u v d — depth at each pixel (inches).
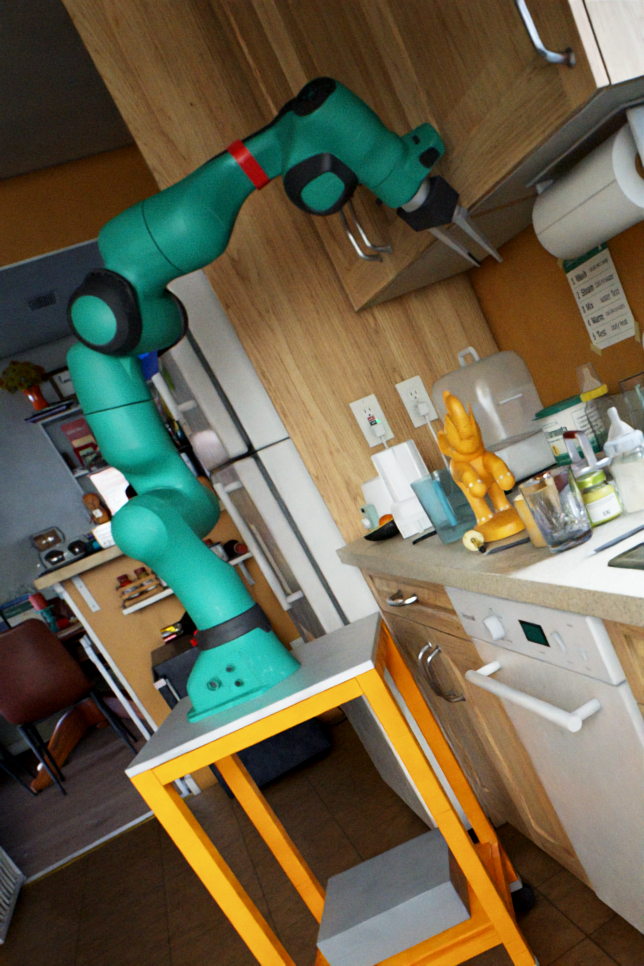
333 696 60.86
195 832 61.63
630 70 41.61
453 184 56.90
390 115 59.10
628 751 49.20
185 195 52.19
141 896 125.52
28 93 109.38
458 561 57.50
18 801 204.35
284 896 108.29
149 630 150.14
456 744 96.19
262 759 144.29
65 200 134.55
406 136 53.02
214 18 76.13
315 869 111.79
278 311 82.45
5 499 244.20
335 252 81.46
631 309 70.08
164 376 92.08
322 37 61.58
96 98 117.89
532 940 80.97
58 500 250.23
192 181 52.69
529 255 78.63
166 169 76.30
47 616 206.58
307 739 147.30
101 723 214.91
